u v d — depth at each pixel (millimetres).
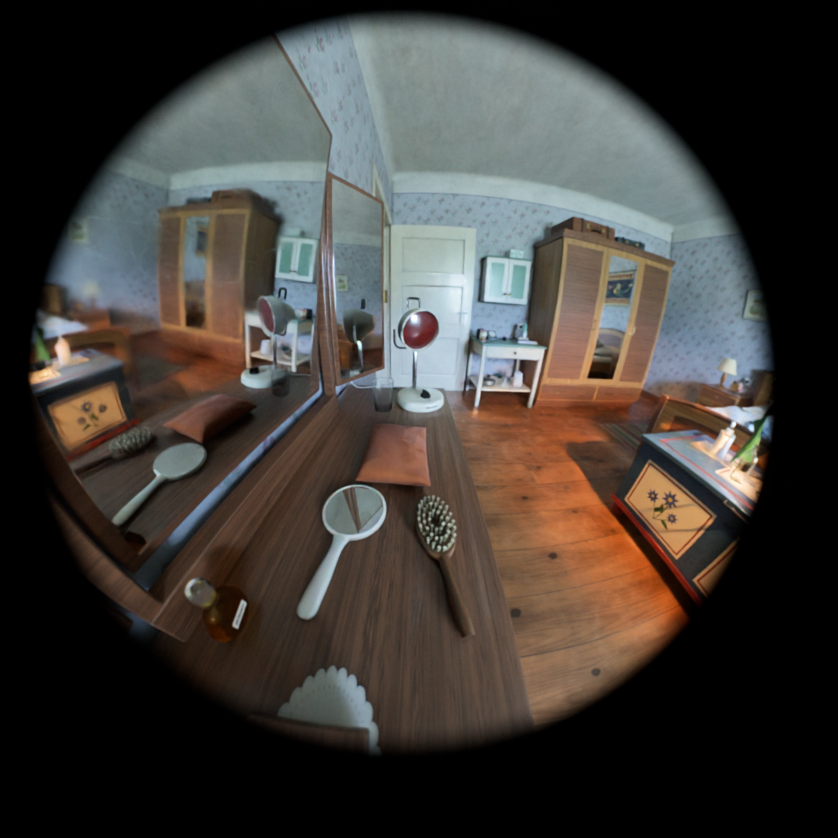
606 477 1209
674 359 2045
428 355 2644
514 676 123
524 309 2459
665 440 734
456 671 136
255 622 166
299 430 461
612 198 1704
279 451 386
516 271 2160
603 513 949
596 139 995
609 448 1510
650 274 1623
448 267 2261
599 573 655
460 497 373
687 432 767
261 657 133
